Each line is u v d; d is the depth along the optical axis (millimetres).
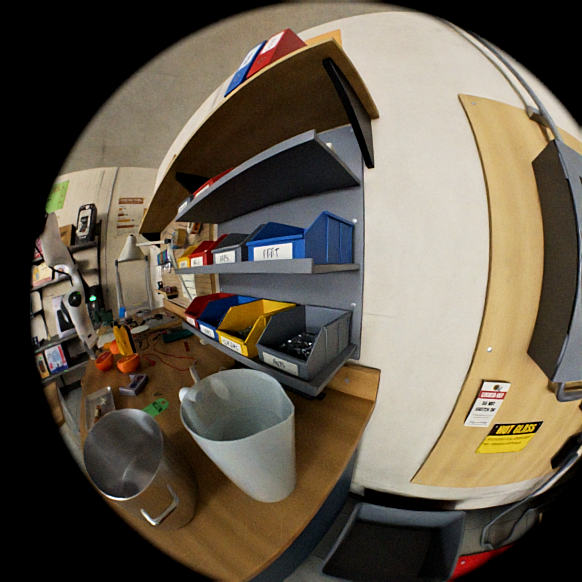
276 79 157
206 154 368
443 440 355
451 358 342
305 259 223
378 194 349
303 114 286
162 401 307
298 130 352
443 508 390
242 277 583
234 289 619
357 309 412
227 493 150
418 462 421
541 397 206
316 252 258
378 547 283
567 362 108
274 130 338
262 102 220
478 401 289
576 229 79
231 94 170
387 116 282
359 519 469
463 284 307
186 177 443
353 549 288
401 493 483
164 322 839
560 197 96
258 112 252
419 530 334
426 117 242
